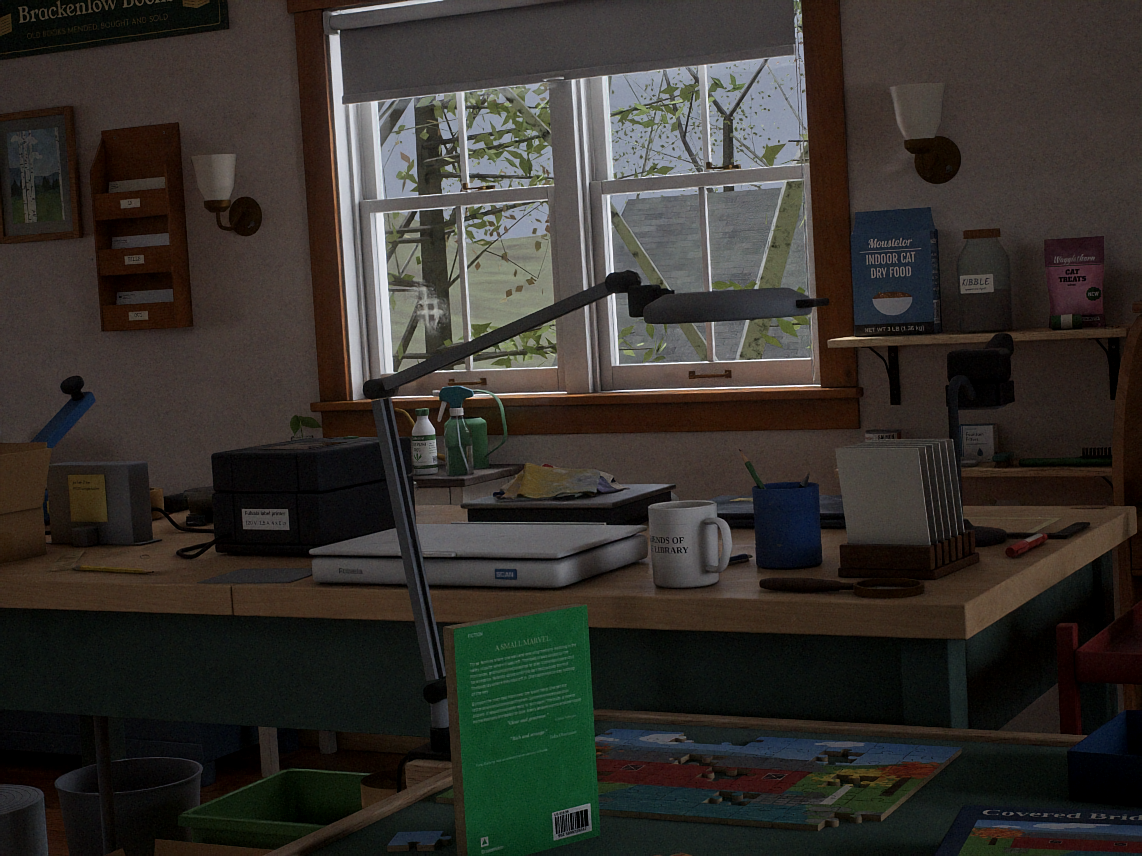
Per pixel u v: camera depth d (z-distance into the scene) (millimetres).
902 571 2396
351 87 5485
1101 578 2887
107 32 5818
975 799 1929
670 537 2419
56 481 3240
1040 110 4609
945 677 2255
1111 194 4552
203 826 3289
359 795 3519
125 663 2832
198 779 3565
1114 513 2876
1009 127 4646
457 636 1781
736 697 2397
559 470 3193
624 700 2467
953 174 4708
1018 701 2542
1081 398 4624
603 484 3164
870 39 4782
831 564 2550
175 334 5826
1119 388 3942
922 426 4807
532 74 5214
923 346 4788
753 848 1810
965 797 1938
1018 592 2388
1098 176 4562
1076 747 1919
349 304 5551
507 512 3086
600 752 2182
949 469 2444
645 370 5218
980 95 4671
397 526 2190
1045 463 4478
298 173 5577
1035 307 4655
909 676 2274
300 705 2697
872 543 2429
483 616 2494
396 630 2614
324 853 1875
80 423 6023
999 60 4643
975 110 4679
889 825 1857
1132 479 3955
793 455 4967
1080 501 4646
